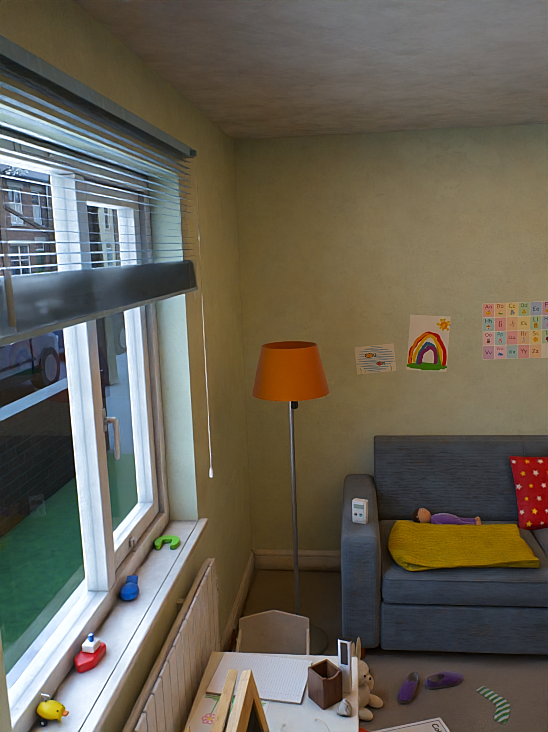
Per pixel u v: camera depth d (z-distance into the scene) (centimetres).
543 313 345.2
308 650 268.7
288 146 346.3
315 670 201.8
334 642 311.8
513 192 337.1
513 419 356.4
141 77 196.5
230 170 337.9
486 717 258.4
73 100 142.4
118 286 163.4
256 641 286.3
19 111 124.2
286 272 357.5
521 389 353.3
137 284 179.5
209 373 282.6
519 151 333.4
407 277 350.4
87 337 182.4
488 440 345.9
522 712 260.3
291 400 275.7
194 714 196.3
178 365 248.4
